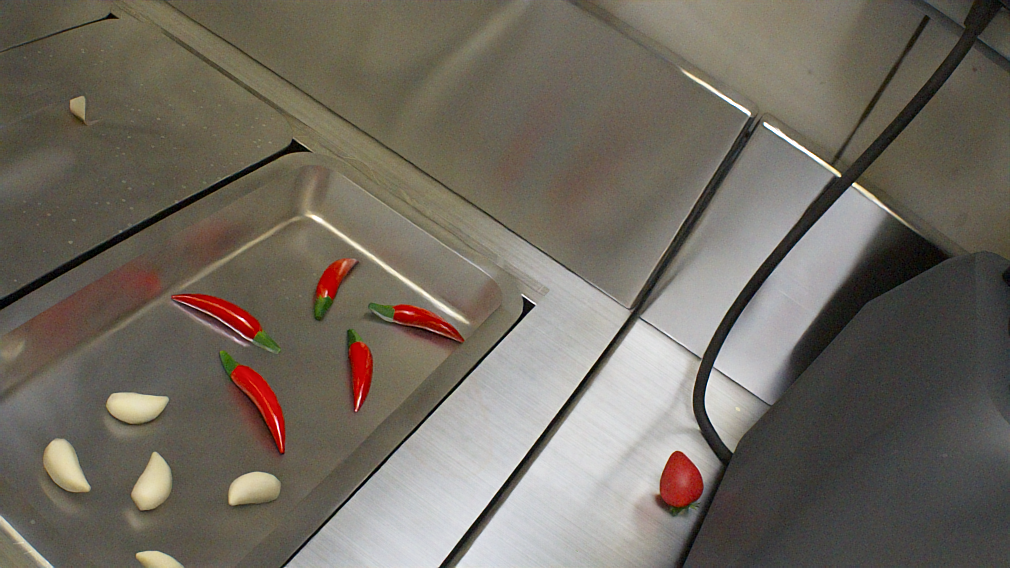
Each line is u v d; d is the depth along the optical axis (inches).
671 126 20.36
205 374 18.03
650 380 21.03
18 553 11.89
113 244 18.85
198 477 16.15
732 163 20.15
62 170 18.38
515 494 16.86
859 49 18.69
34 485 14.46
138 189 18.95
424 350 21.19
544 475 17.51
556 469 17.75
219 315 19.04
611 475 18.21
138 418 16.19
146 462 15.89
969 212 18.92
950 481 10.69
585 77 20.78
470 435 17.55
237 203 20.27
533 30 20.86
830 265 19.96
